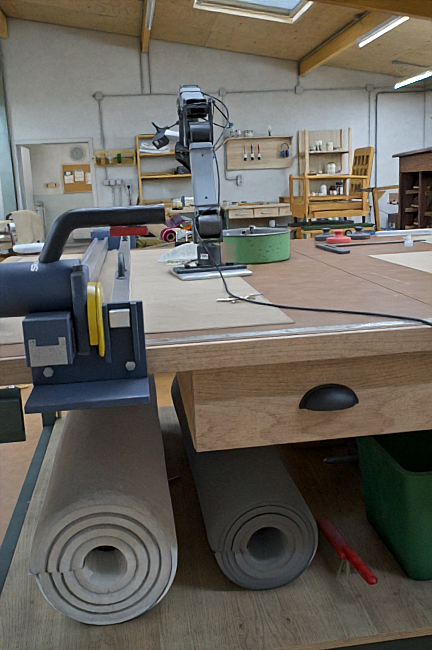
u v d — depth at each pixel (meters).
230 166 9.132
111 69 8.687
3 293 0.863
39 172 12.391
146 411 1.821
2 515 2.296
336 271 1.652
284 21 7.152
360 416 1.088
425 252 1.948
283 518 1.340
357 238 2.431
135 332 0.927
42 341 0.842
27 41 8.478
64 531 1.240
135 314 0.922
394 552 1.455
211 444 1.062
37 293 0.869
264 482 1.390
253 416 1.062
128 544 1.263
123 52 8.663
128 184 8.979
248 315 1.159
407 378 1.085
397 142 9.415
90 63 8.636
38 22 8.449
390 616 1.277
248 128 9.088
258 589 1.372
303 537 1.362
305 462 1.986
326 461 1.862
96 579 1.280
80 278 0.866
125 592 1.276
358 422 1.090
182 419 1.998
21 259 2.281
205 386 1.040
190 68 8.820
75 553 1.250
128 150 8.898
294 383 1.060
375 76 9.178
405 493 1.328
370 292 1.335
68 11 7.766
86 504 1.234
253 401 1.056
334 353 1.008
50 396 0.892
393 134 9.383
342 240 2.327
